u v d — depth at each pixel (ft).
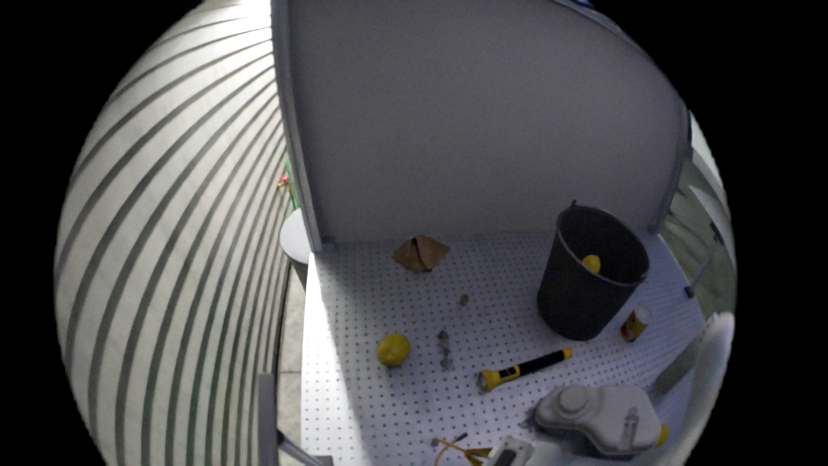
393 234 3.549
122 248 1.803
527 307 2.928
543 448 1.336
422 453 2.135
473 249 3.452
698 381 0.453
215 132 3.506
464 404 2.345
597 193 3.275
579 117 2.524
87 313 1.276
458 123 2.624
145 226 2.179
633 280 2.318
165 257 2.542
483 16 1.784
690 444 0.268
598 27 1.546
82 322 1.191
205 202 3.389
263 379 1.380
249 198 4.986
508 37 1.935
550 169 3.027
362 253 3.444
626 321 2.569
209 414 2.992
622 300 2.122
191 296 3.005
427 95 2.402
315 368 2.578
